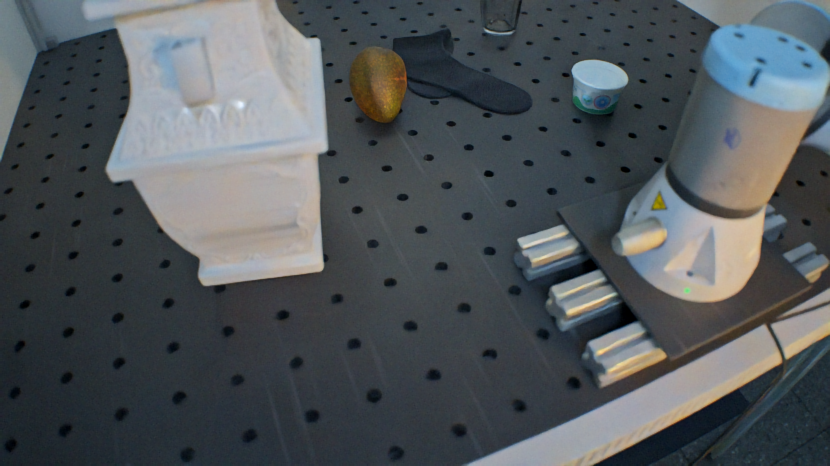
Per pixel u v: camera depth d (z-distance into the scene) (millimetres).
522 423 412
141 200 597
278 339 468
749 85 332
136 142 374
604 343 426
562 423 412
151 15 330
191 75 340
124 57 849
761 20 419
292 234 479
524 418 415
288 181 424
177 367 447
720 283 428
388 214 575
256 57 366
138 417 413
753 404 438
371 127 684
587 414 418
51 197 604
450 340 467
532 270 504
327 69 789
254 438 416
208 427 409
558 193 595
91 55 863
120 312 487
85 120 719
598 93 677
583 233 503
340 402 427
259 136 387
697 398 425
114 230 563
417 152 647
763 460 1182
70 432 412
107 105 744
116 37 907
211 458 391
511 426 410
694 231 415
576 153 644
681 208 419
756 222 409
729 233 406
